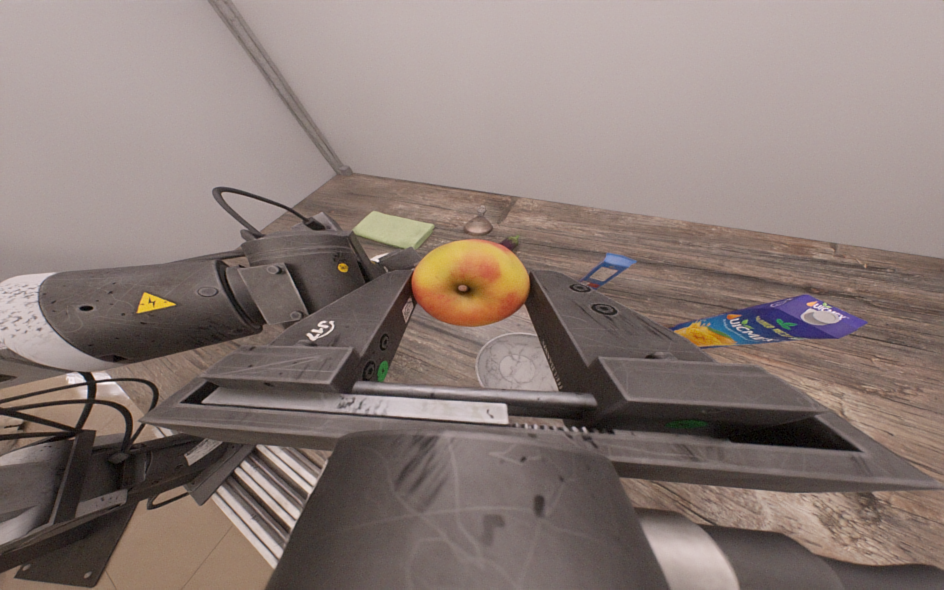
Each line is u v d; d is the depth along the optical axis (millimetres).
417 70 390
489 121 420
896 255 353
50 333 74
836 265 359
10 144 327
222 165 519
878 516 226
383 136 554
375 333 71
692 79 277
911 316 309
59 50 323
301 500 299
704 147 332
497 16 294
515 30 299
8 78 306
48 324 74
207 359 445
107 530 1019
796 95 258
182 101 431
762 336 227
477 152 491
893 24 202
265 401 52
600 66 298
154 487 267
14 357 75
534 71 329
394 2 321
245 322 107
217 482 307
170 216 492
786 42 230
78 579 942
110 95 370
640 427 53
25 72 313
